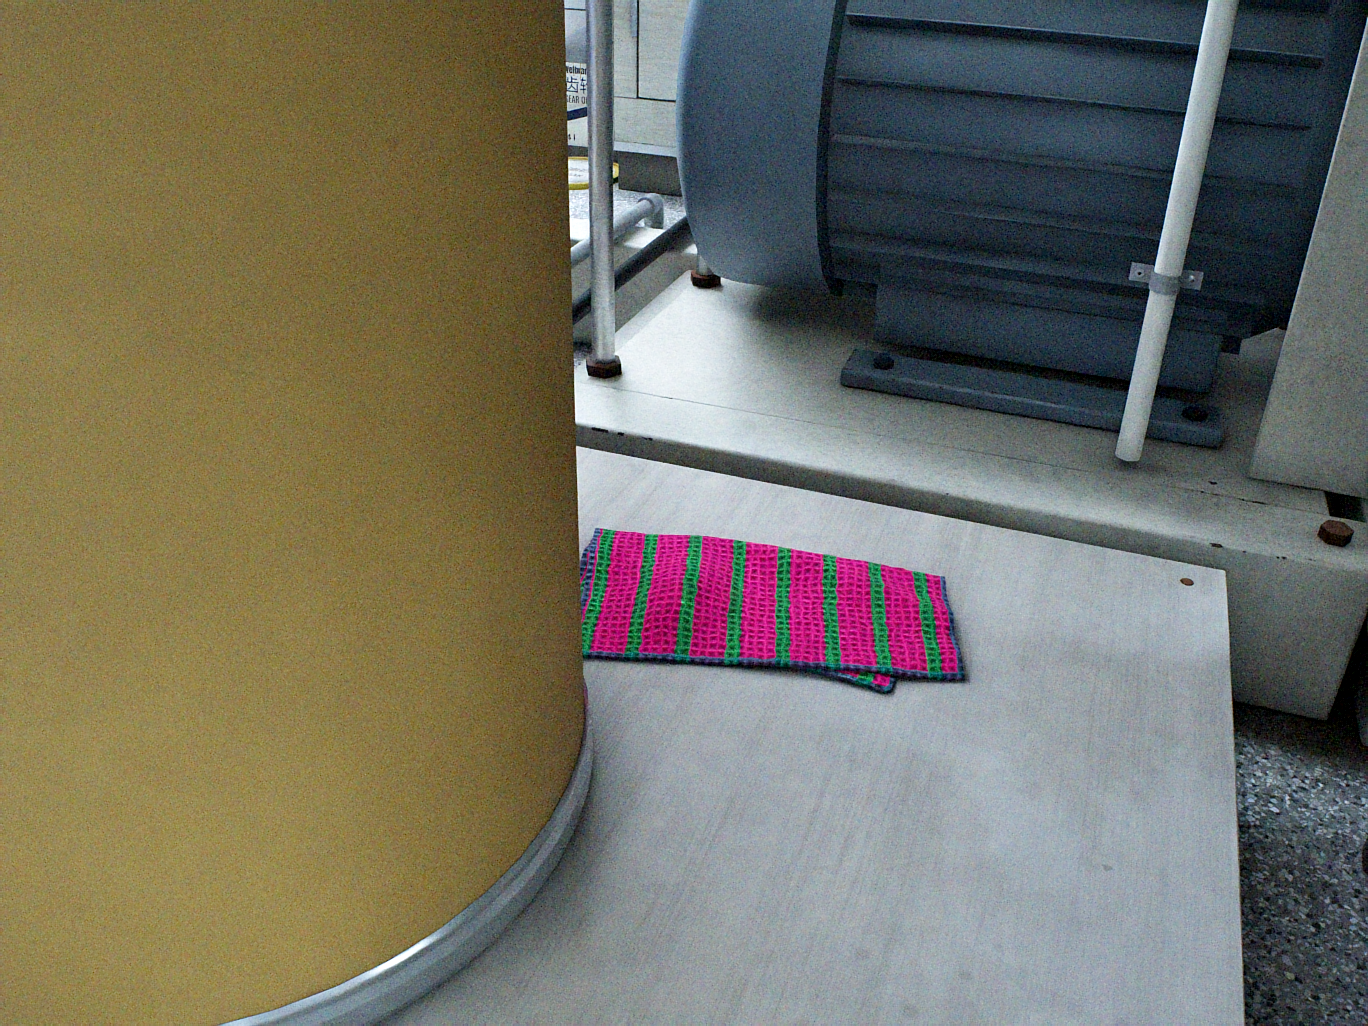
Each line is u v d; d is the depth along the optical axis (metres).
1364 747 0.884
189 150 0.324
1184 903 0.586
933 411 1.056
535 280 0.460
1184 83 0.924
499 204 0.421
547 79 0.443
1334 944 0.722
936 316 1.119
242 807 0.431
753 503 0.926
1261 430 0.939
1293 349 0.901
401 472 0.416
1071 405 1.032
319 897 0.468
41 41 0.295
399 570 0.431
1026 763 0.674
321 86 0.341
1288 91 0.902
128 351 0.340
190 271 0.339
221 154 0.330
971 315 1.107
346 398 0.388
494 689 0.502
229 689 0.406
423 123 0.374
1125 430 0.951
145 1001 0.459
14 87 0.297
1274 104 0.906
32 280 0.321
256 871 0.447
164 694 0.396
